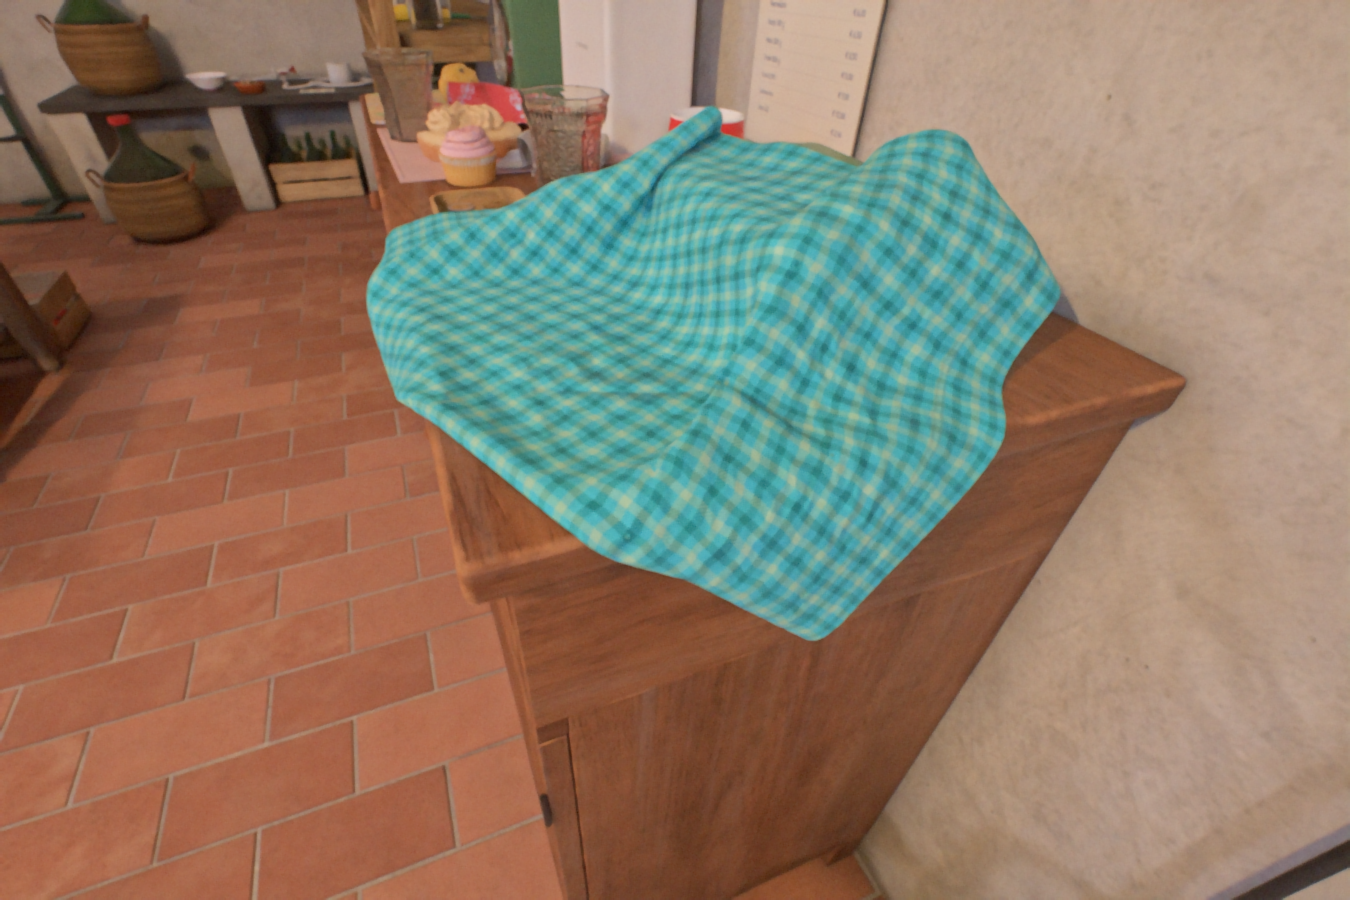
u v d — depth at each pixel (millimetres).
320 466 1652
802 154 437
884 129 585
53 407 1841
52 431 1748
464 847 953
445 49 1225
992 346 372
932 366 362
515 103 904
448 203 622
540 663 340
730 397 317
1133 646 470
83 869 918
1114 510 459
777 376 338
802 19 643
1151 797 483
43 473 1610
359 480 1611
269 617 1272
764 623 407
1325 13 306
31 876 910
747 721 494
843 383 348
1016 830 627
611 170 462
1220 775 432
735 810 616
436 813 987
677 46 757
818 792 685
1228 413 380
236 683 1156
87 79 2823
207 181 3552
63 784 1011
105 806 986
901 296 349
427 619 1276
